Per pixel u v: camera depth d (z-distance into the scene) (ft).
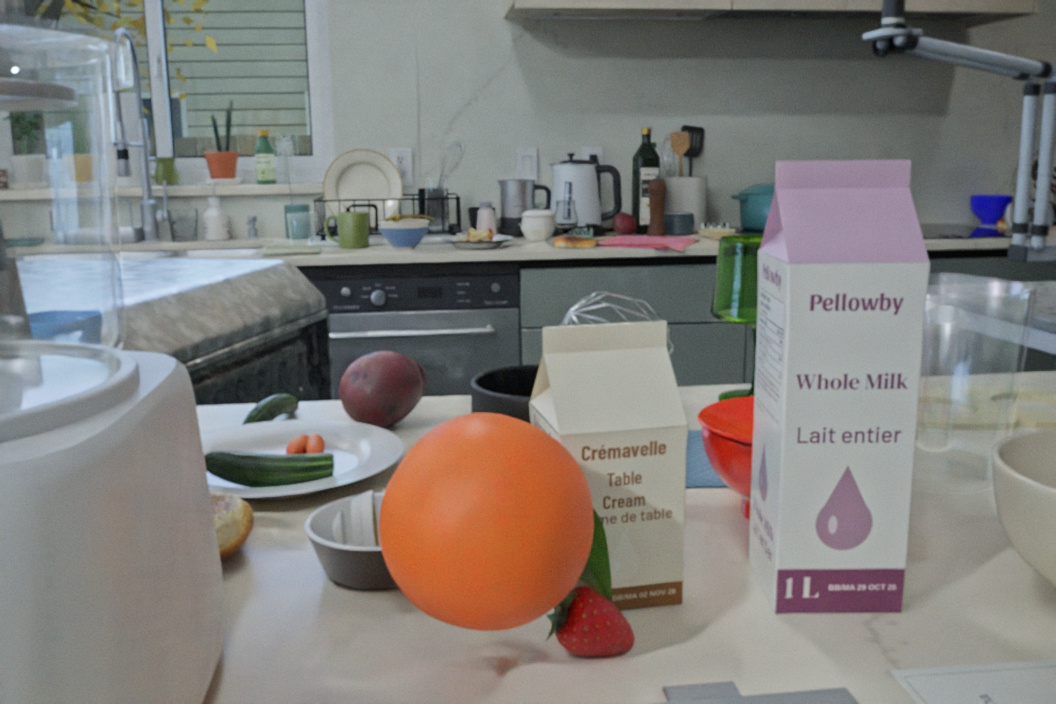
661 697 1.411
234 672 1.493
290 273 5.753
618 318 8.168
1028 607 1.666
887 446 1.589
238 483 2.233
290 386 5.506
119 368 1.320
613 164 9.952
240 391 4.989
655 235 9.070
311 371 5.887
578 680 1.460
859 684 1.435
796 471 1.603
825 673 1.468
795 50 9.926
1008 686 1.412
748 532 2.020
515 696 1.419
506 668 1.497
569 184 9.129
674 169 10.035
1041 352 8.690
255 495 2.106
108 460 1.045
